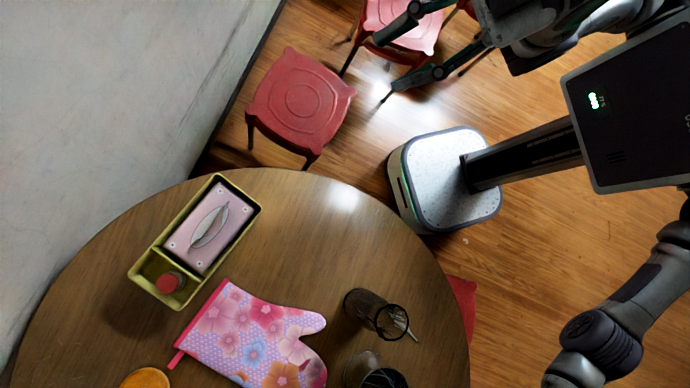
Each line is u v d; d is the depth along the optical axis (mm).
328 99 1196
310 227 830
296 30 1694
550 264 1887
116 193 844
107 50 571
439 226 1469
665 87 619
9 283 596
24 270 621
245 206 736
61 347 690
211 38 990
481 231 1811
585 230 1964
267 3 1404
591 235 1970
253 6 1239
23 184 522
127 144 786
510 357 1773
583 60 2093
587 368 602
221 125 1548
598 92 727
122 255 732
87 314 706
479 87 1902
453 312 892
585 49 2105
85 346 700
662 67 615
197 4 810
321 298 818
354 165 1689
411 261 880
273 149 1607
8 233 538
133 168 874
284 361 761
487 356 1744
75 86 536
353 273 842
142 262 702
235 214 730
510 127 1921
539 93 1991
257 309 762
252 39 1430
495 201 1545
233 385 755
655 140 654
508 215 1859
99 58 561
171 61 812
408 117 1784
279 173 827
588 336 612
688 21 569
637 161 692
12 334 676
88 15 496
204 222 714
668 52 602
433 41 1315
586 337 613
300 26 1701
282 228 815
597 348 605
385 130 1747
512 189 1882
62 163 590
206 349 728
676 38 588
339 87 1210
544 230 1901
